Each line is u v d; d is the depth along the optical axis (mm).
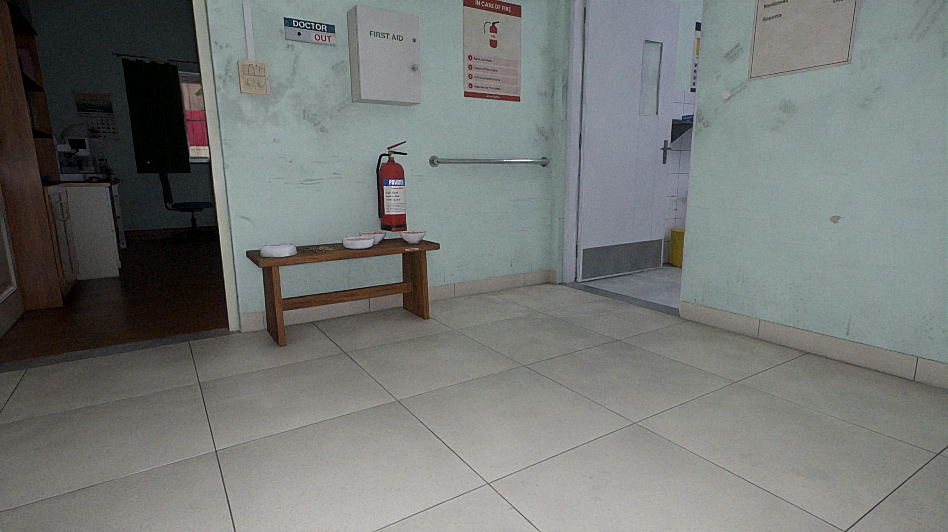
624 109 3725
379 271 3023
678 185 4466
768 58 2324
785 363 2184
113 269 4094
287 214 2682
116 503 1299
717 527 1191
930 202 1912
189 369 2164
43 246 3115
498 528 1188
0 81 2907
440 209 3186
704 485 1347
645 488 1334
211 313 3018
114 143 6108
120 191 6211
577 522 1207
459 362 2211
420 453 1502
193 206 6053
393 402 1834
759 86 2375
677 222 4542
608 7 3483
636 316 2889
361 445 1549
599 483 1355
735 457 1476
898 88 1955
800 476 1388
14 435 1645
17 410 1816
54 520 1243
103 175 5152
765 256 2434
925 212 1927
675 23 3879
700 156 2659
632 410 1762
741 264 2537
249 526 1205
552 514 1235
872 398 1855
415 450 1518
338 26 2678
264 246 2404
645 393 1895
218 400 1867
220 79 2421
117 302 3296
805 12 2183
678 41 4166
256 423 1693
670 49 3895
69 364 2241
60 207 3448
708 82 2580
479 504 1272
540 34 3399
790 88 2266
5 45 2896
